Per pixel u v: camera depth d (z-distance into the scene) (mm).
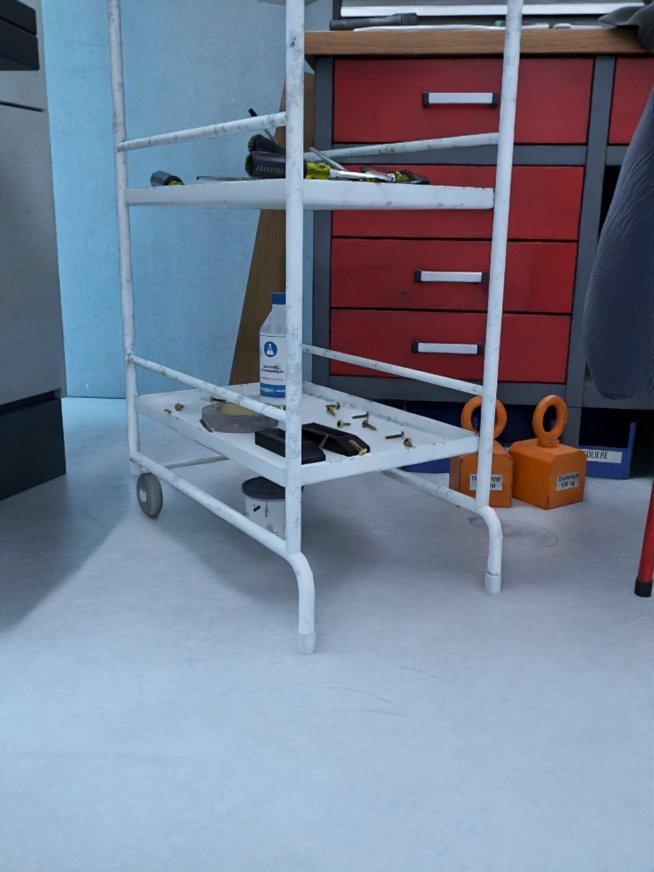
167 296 2315
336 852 693
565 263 1587
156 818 729
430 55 1521
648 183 1026
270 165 1027
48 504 1520
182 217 2256
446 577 1234
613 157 1530
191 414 1364
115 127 1287
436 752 826
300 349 947
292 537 1000
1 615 1095
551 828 725
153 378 2380
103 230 2290
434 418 1950
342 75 1549
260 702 907
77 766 797
